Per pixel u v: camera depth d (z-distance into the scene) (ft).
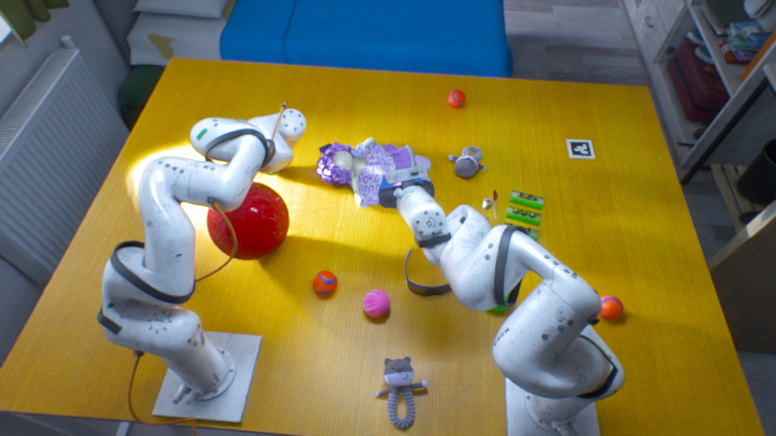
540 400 3.517
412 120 5.565
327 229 4.696
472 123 5.546
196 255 4.517
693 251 4.595
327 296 4.290
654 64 10.071
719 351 4.045
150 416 3.710
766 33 7.711
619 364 2.909
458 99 5.523
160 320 2.993
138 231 4.663
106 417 3.705
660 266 4.498
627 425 3.706
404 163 4.975
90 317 4.161
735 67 7.920
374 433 3.652
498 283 2.346
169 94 5.770
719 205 8.328
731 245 5.008
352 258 4.514
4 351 6.299
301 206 4.851
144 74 8.022
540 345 2.163
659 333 4.127
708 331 4.143
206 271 4.422
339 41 7.836
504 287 2.393
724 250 5.110
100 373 3.892
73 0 7.092
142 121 5.509
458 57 7.763
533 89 5.887
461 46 7.743
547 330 2.158
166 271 2.848
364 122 5.539
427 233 3.165
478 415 3.732
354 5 8.433
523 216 4.727
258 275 4.403
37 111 5.992
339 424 3.685
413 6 8.434
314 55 7.894
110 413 3.721
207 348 3.367
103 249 4.545
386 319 4.171
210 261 4.482
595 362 2.329
